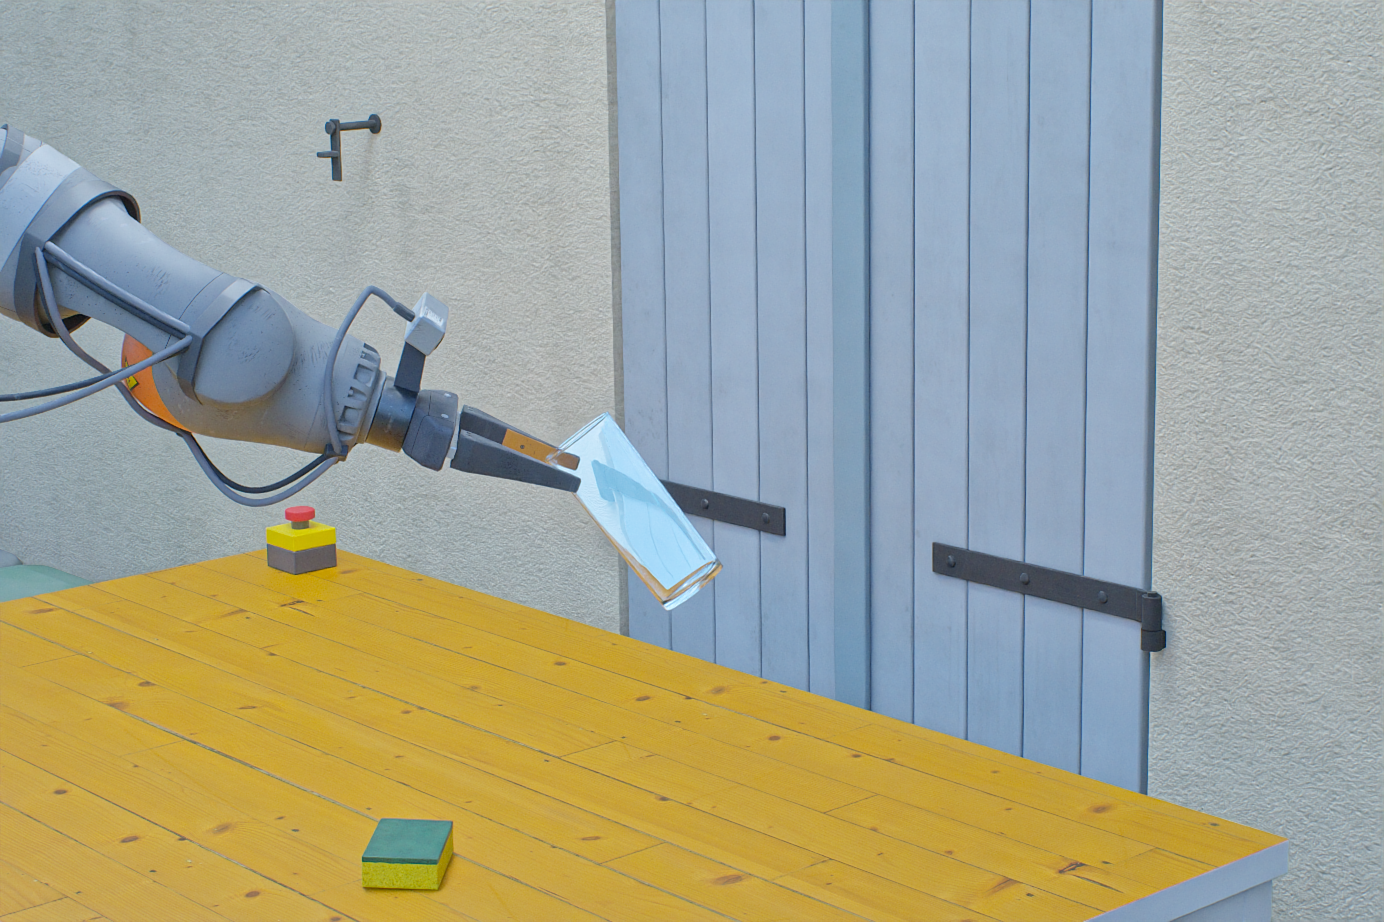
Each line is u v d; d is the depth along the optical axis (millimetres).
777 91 3142
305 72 3855
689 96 3257
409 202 3715
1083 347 2856
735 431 3288
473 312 3645
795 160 3137
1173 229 2739
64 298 2114
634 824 2596
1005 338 2935
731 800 2659
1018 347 2923
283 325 2123
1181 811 2605
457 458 2175
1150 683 2854
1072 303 2857
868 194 3052
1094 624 2903
